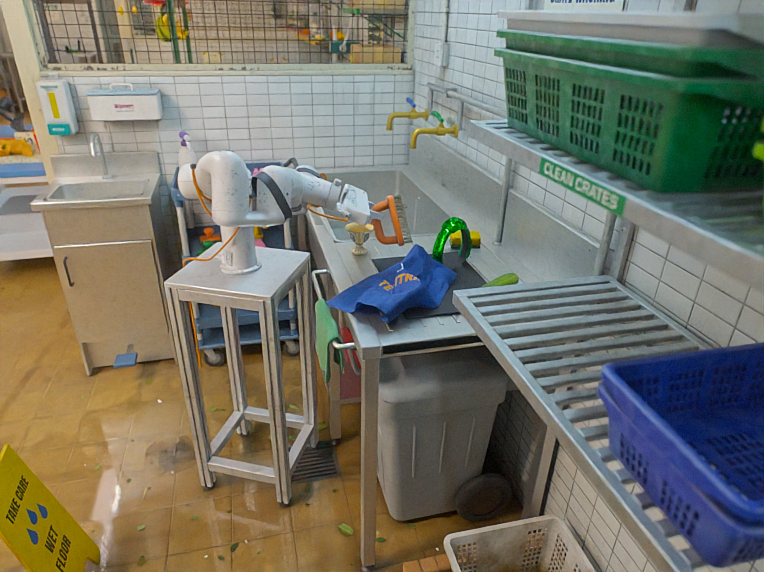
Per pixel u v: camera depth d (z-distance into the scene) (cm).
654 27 59.4
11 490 137.9
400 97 263.1
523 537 154.7
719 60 54.0
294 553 173.1
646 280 120.3
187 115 243.1
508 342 102.5
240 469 185.7
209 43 451.1
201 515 185.2
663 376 76.5
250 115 249.7
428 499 178.5
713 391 79.7
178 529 180.1
